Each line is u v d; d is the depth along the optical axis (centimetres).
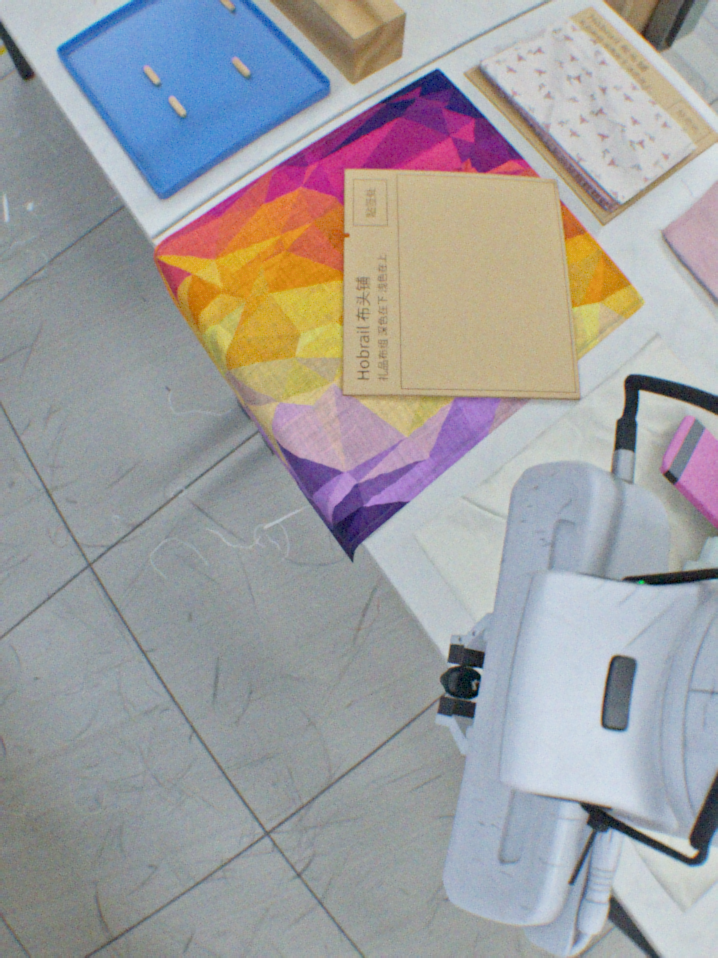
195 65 73.8
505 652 21.4
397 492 64.5
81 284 150.4
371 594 138.1
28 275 151.0
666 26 156.5
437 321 67.4
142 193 70.6
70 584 137.3
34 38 75.6
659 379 30.1
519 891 26.3
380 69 74.3
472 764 31.8
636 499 30.0
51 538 139.0
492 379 66.3
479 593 62.9
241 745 131.8
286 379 66.3
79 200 154.9
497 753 20.4
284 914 124.9
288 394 65.9
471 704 36.7
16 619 135.5
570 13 77.2
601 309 68.6
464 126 72.7
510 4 77.2
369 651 135.9
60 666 133.9
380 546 63.6
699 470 62.4
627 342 68.0
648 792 19.9
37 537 139.0
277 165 71.3
